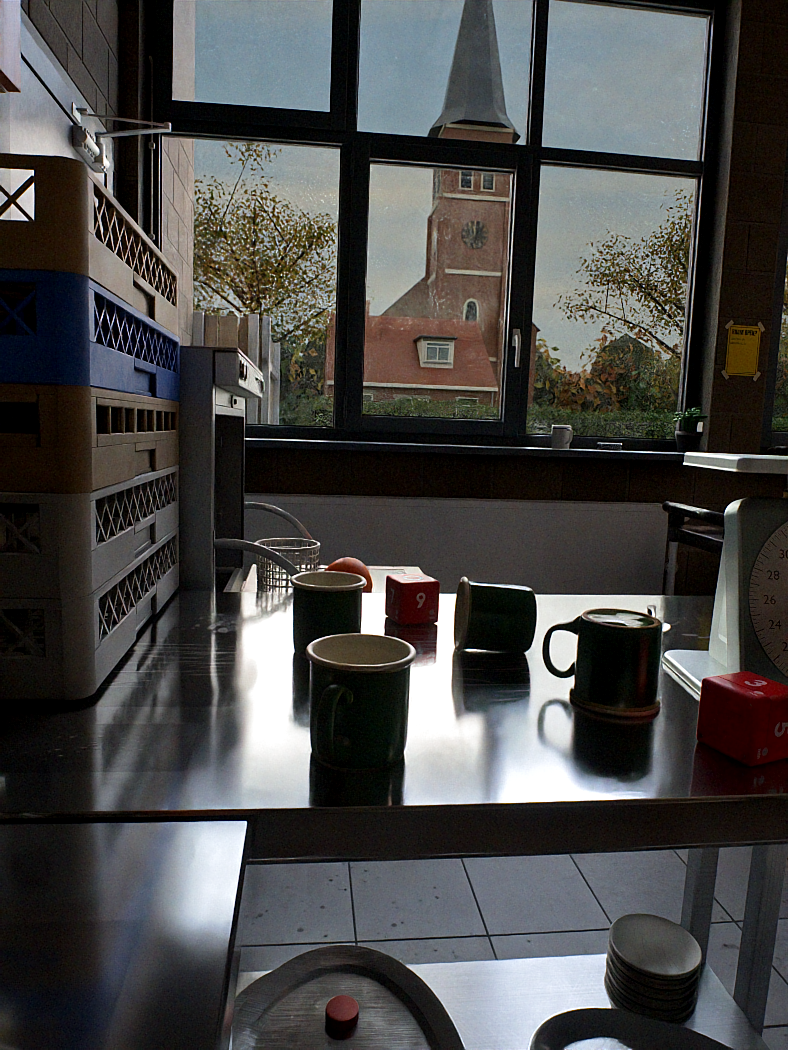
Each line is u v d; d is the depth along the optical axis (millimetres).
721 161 3016
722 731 612
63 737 602
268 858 506
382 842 514
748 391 3088
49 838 456
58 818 486
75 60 2165
